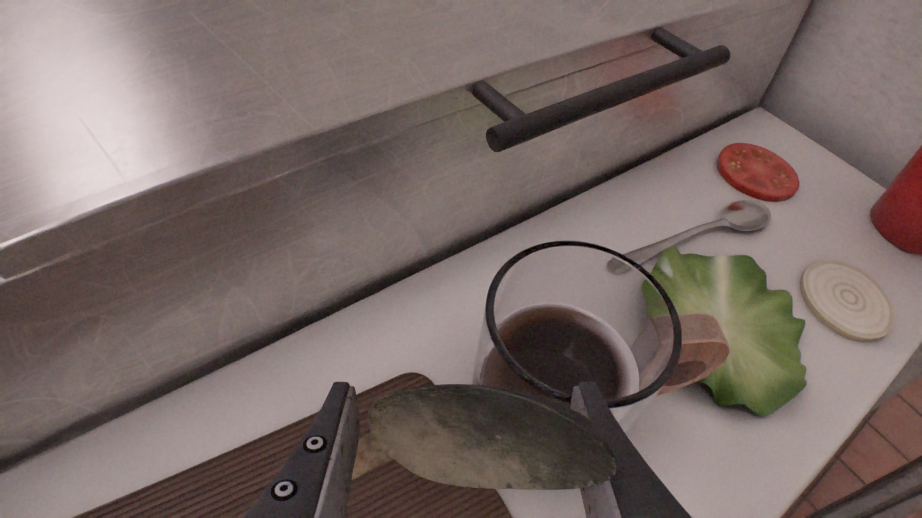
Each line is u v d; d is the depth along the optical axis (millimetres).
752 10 379
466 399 95
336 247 290
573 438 83
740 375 301
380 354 303
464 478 110
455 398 97
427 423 107
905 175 374
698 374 253
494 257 357
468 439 103
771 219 401
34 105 218
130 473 247
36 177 195
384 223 300
